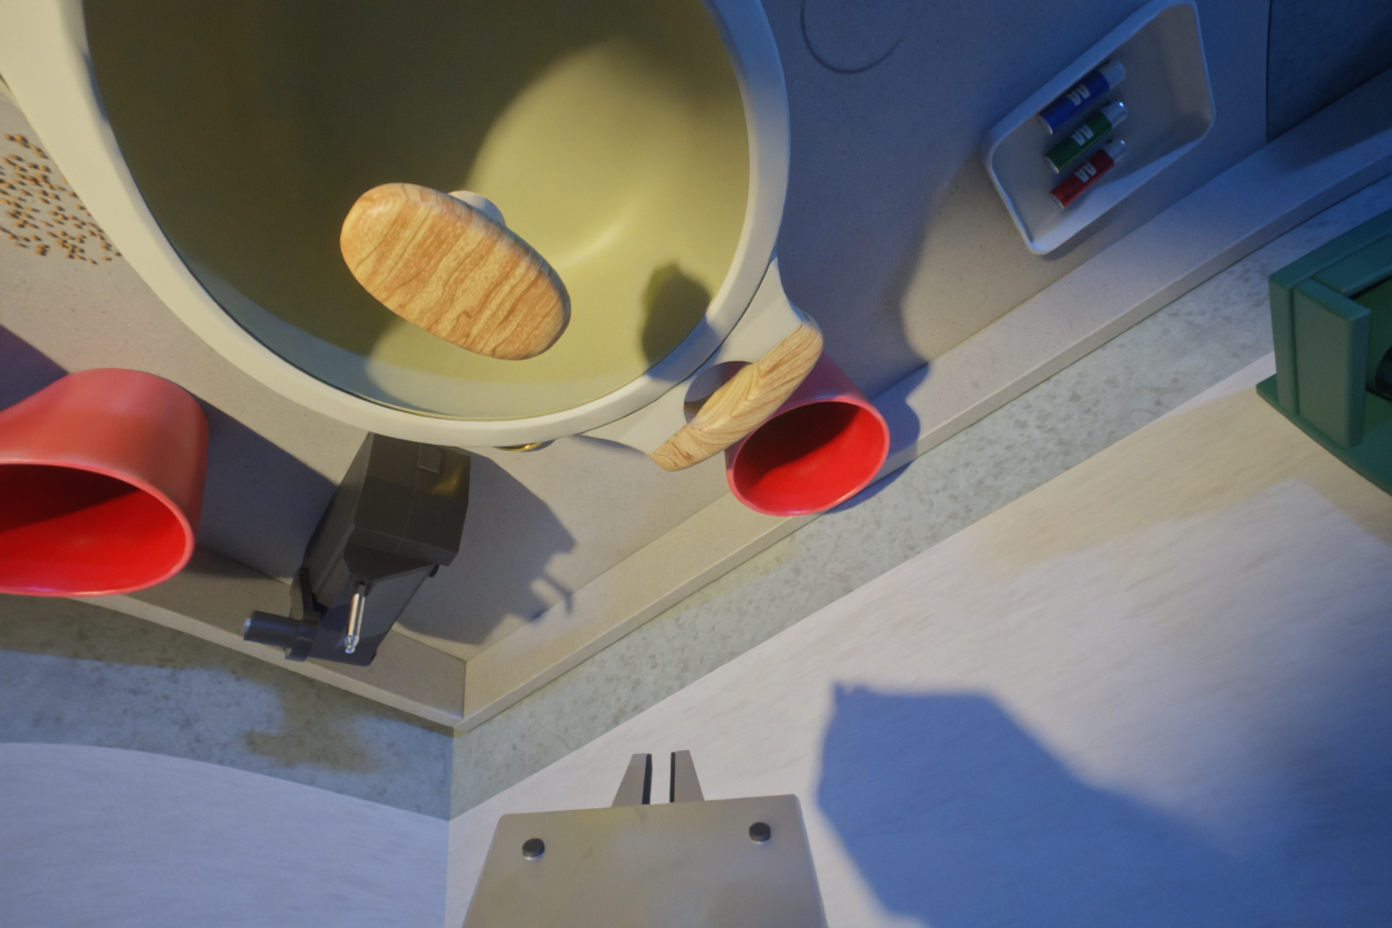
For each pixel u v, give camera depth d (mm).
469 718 646
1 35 224
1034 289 531
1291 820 324
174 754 473
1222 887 325
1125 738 372
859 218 462
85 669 462
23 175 356
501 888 185
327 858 515
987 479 498
